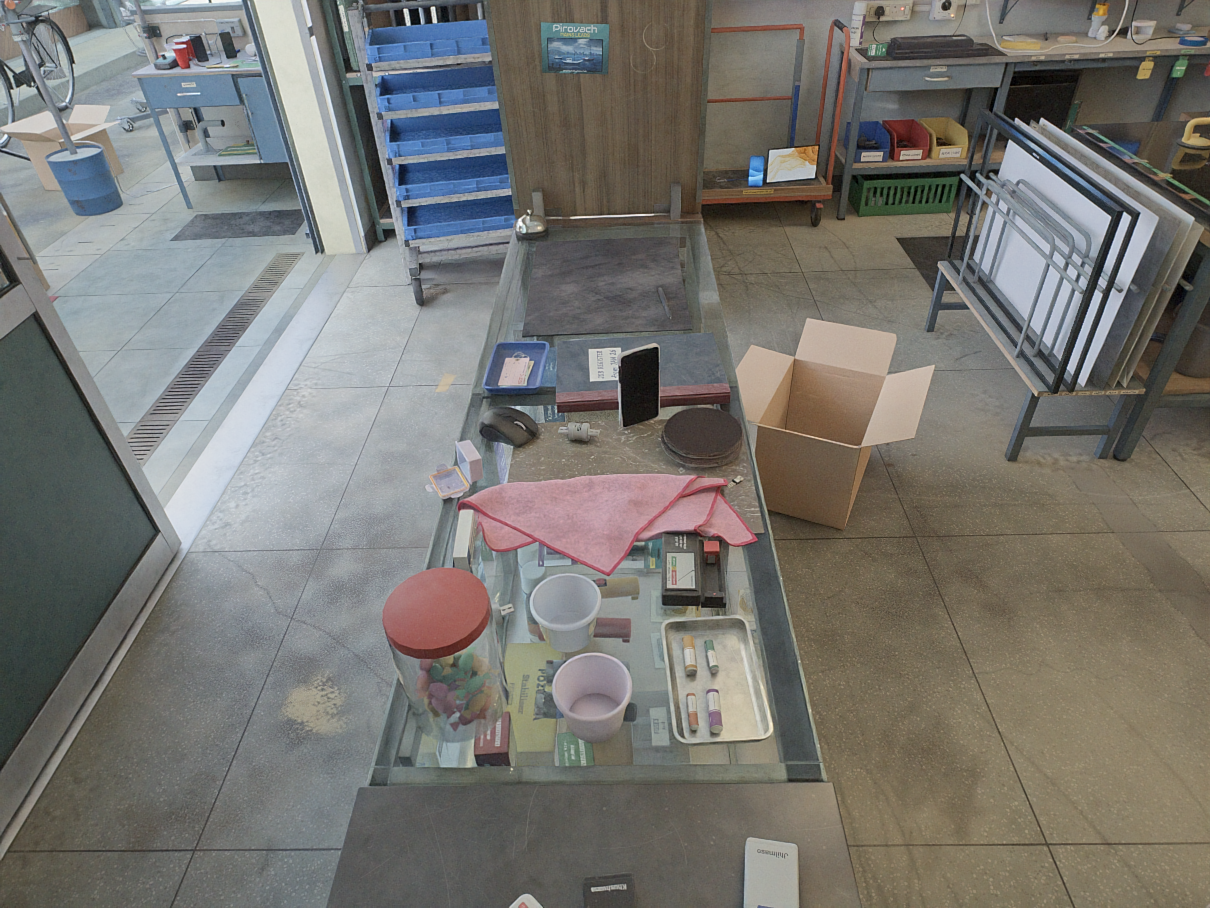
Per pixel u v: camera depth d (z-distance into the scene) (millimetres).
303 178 3962
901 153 4040
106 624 2076
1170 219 2071
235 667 2062
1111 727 1820
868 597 2158
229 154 4689
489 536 1090
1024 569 2214
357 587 2269
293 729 1908
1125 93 4215
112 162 5344
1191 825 1637
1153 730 1810
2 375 1766
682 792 792
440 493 1164
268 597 2253
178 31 4656
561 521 1099
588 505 1125
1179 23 3904
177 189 5106
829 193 4059
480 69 3496
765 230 4175
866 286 3617
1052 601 2120
